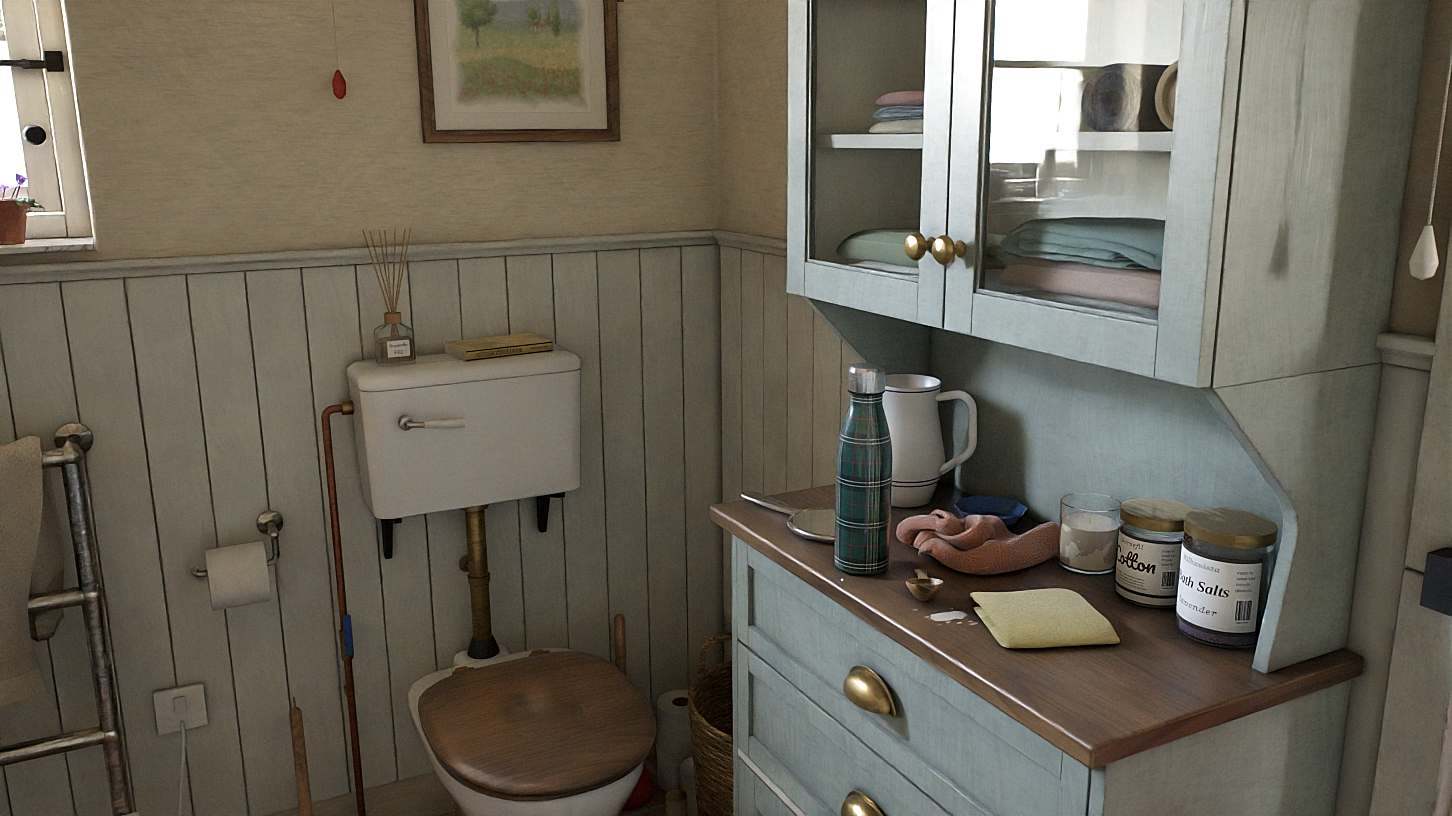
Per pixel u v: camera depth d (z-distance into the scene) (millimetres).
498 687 2025
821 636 1514
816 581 1432
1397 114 1071
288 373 2093
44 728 2022
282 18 1982
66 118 1956
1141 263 1127
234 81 1967
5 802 2016
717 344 2498
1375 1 1025
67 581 1992
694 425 2512
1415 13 1054
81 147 1888
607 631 2515
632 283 2375
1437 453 1085
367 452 2034
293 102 2017
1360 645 1198
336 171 2073
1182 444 1360
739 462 2463
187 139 1951
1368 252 1093
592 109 2269
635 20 2277
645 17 2285
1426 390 1105
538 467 2172
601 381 2388
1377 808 1182
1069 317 1152
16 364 1890
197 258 1968
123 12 1871
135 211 1937
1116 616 1293
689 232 2394
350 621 2138
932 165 1323
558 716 1922
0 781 2006
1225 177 982
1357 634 1200
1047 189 1509
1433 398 1083
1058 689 1125
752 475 2416
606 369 2387
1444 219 1084
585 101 2259
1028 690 1123
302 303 2079
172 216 1964
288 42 1994
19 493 1795
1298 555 1138
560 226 2291
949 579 1405
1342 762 1233
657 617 2568
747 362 2378
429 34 2092
